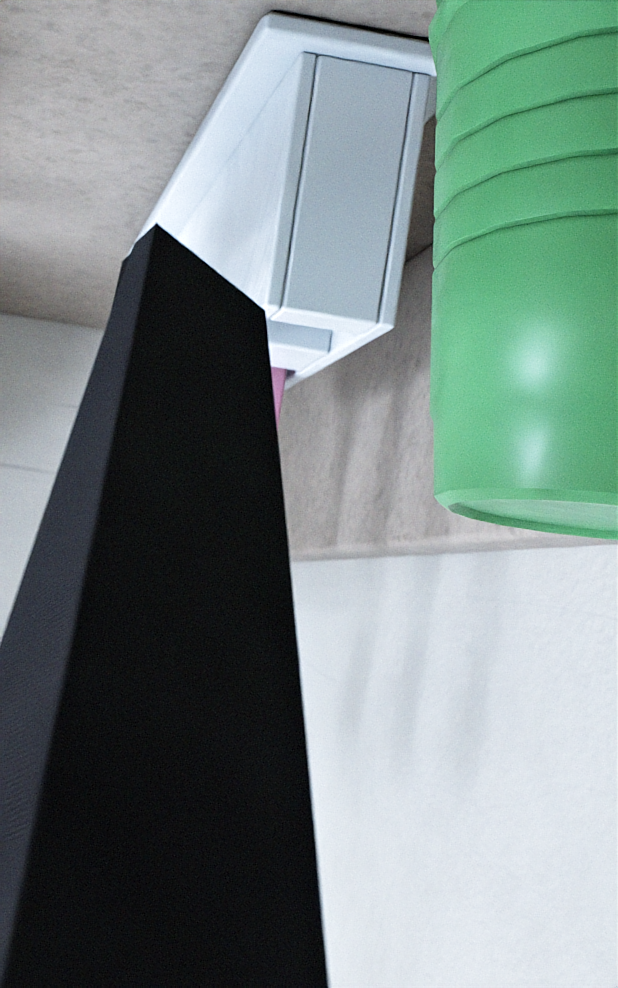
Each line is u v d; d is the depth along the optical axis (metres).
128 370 0.078
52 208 0.400
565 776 0.298
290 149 0.255
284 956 0.061
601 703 0.286
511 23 0.147
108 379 0.080
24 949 0.051
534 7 0.144
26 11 0.267
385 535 0.385
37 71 0.297
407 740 0.395
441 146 0.165
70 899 0.054
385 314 0.259
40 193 0.387
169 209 0.368
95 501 0.070
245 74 0.270
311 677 0.499
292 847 0.066
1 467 0.569
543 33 0.144
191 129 0.319
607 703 0.284
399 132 0.257
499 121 0.150
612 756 0.279
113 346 0.083
